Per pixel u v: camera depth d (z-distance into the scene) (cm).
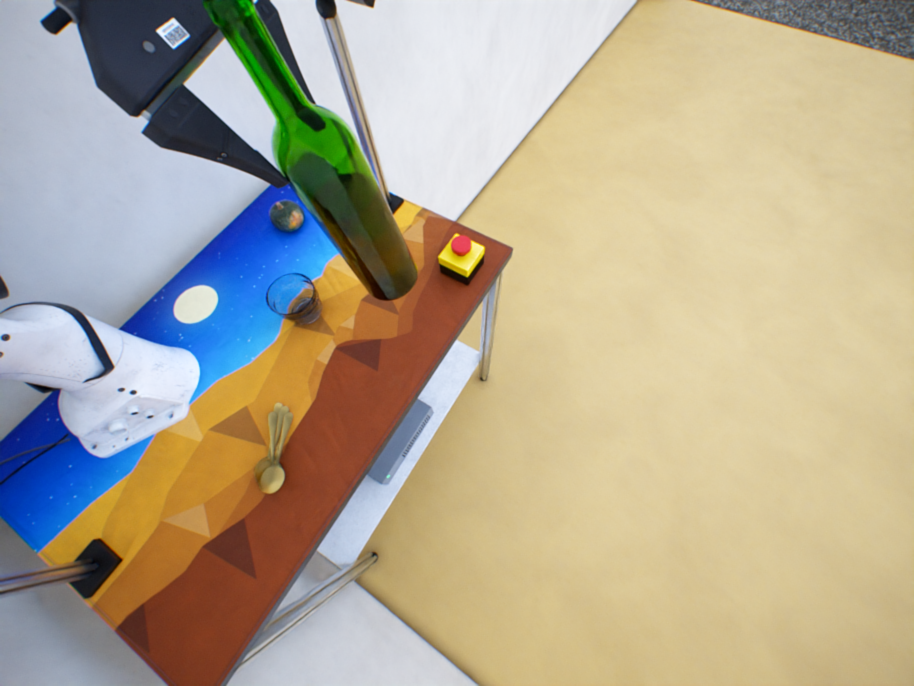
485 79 148.3
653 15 263.8
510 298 176.2
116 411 56.3
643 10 266.7
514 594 129.2
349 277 73.5
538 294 176.6
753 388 155.1
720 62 240.5
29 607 54.2
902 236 182.5
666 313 170.3
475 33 127.5
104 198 63.5
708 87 231.2
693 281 176.5
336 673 82.4
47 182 56.5
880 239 182.2
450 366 138.0
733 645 121.6
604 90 233.5
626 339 165.8
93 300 70.0
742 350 161.9
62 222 60.4
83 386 50.5
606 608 126.7
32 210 56.7
